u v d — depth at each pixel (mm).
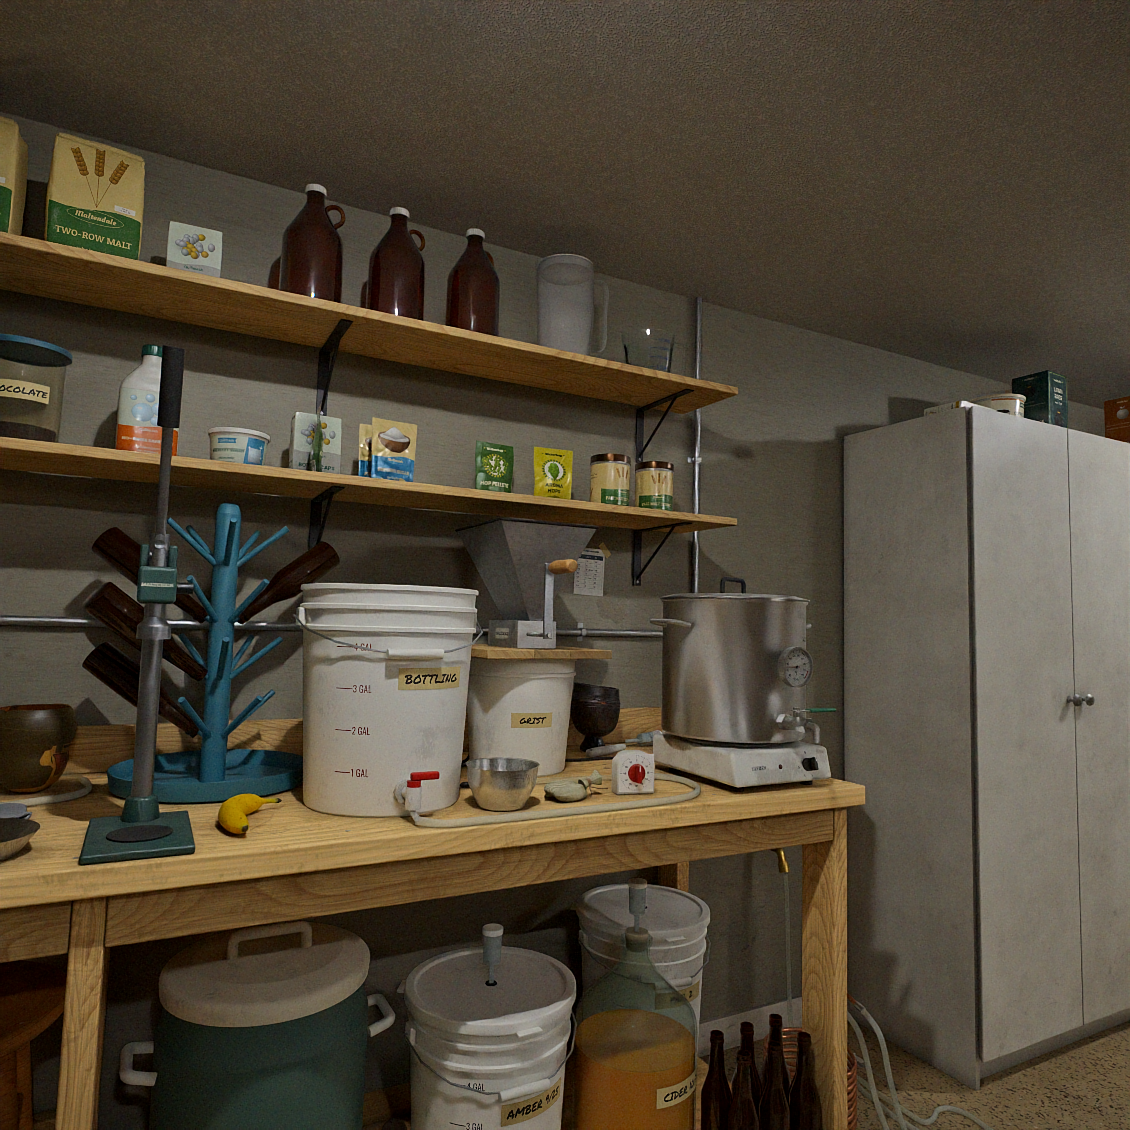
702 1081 1793
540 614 1636
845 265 2055
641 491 1984
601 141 1554
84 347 1553
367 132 1546
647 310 2209
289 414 1731
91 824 1098
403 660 1238
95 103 1480
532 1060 1327
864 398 2609
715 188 1710
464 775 1576
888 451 2369
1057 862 2191
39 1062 1450
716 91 1400
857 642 2427
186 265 1517
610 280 2156
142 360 1601
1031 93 1383
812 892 1613
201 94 1446
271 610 1689
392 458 1632
